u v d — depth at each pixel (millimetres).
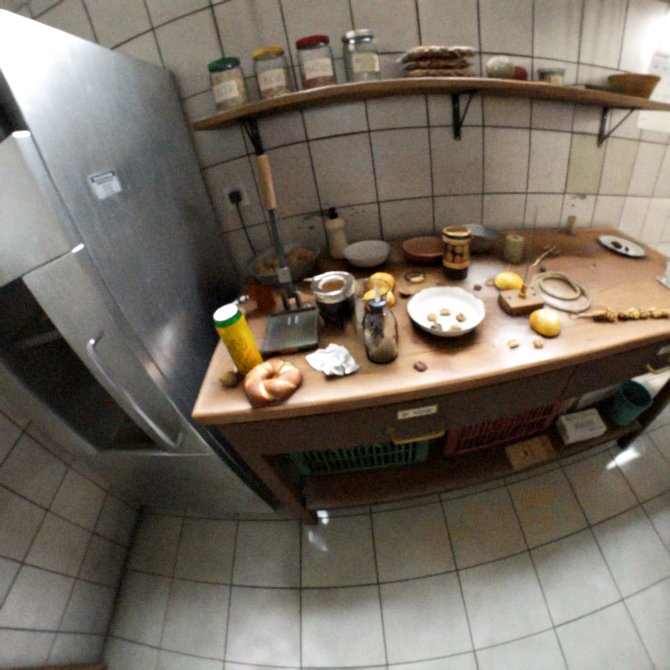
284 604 833
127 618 758
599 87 525
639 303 569
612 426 932
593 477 962
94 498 917
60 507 743
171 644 698
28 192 269
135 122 474
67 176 318
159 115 563
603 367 533
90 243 379
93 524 865
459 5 527
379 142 821
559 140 780
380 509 1103
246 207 933
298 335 670
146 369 512
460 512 1024
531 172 870
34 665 428
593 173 846
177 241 675
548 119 736
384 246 910
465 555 885
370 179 902
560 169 851
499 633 640
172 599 838
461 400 548
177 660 654
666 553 631
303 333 673
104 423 752
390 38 603
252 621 783
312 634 740
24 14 390
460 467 992
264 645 713
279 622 779
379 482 1009
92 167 369
